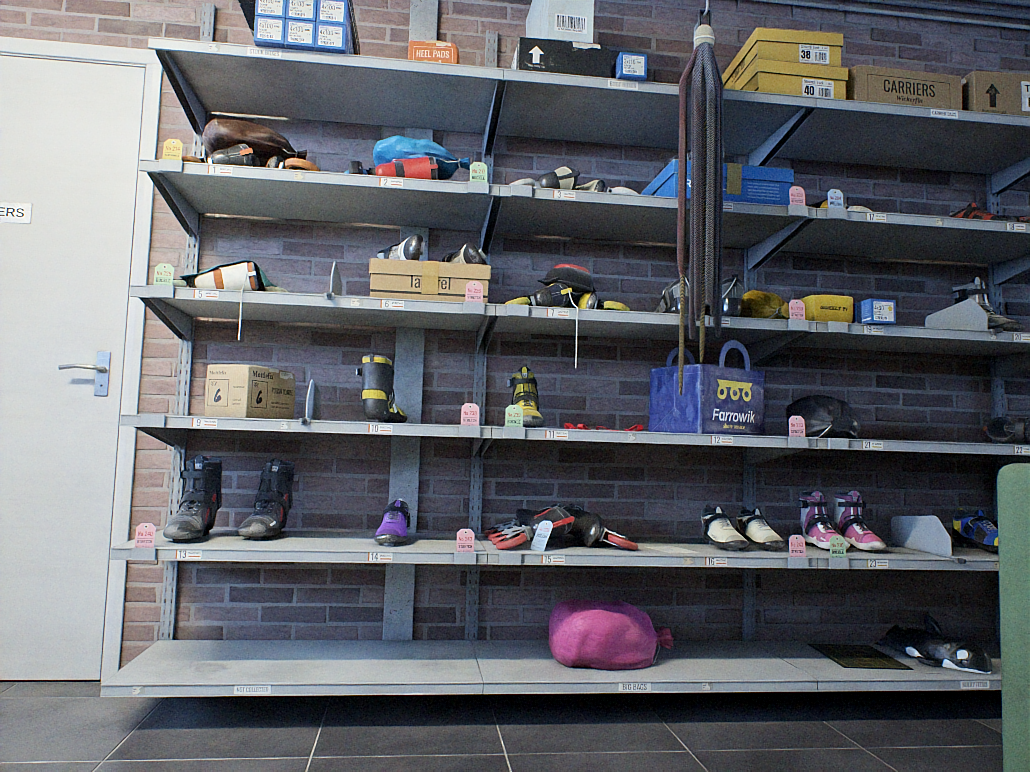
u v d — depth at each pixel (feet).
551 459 9.157
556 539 8.580
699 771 6.497
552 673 7.587
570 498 9.152
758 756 6.859
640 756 6.778
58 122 8.762
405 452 8.872
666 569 9.218
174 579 8.453
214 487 7.933
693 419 7.948
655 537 9.093
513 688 7.283
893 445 7.956
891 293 9.878
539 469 9.129
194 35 9.027
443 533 8.826
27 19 8.817
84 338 8.611
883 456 9.686
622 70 7.828
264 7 7.396
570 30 7.936
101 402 8.580
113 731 6.975
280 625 8.630
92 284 8.668
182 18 9.026
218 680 7.041
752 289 9.557
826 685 7.664
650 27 9.752
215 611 8.554
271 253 8.939
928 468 9.736
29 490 8.415
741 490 9.411
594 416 9.261
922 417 9.783
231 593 8.584
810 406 8.369
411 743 6.912
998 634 9.622
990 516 9.789
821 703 8.395
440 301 7.481
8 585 8.313
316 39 7.453
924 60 10.197
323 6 7.485
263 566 8.660
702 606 9.246
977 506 9.789
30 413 8.479
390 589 8.729
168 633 8.404
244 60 7.675
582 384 9.272
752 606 9.322
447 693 7.195
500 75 7.749
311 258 9.000
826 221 8.388
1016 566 4.060
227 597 8.586
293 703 7.871
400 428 7.346
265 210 8.620
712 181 7.335
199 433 8.689
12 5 8.806
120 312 8.681
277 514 7.991
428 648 8.379
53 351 8.560
